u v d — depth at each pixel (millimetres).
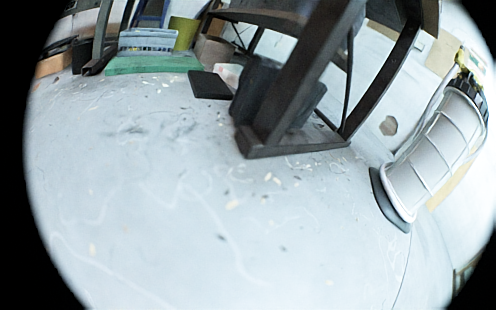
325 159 490
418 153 374
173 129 296
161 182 205
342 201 368
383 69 415
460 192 549
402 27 304
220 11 487
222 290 130
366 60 1428
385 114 1354
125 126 231
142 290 77
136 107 280
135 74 369
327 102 1267
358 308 135
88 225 83
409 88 1070
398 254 281
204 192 233
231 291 134
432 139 319
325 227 281
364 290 173
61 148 95
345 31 183
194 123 340
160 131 274
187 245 159
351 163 570
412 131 1106
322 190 367
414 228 443
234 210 235
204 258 156
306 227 265
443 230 633
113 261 80
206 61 676
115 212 128
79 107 167
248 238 207
